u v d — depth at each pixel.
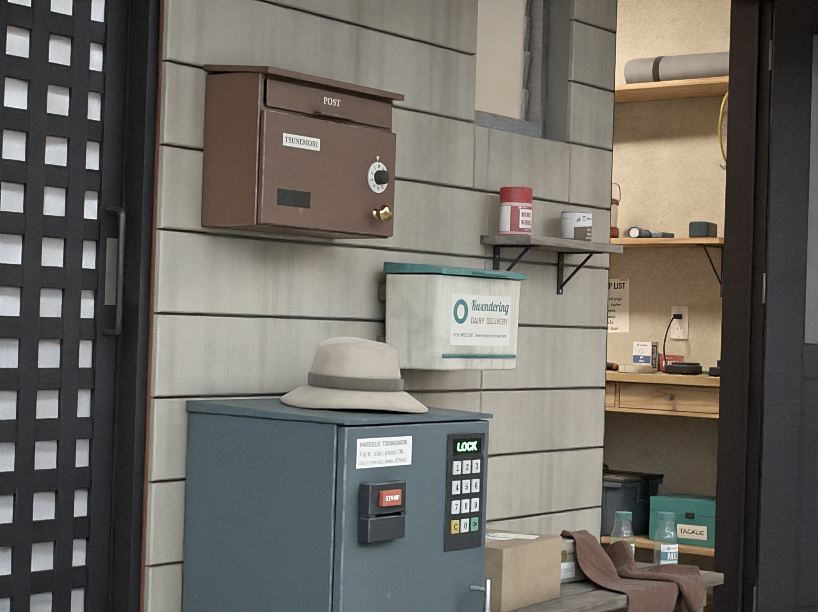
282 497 2.750
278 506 2.755
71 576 2.797
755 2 4.838
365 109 3.062
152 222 2.873
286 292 3.111
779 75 4.760
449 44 3.512
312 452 2.710
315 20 3.163
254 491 2.792
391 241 3.364
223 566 2.834
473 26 3.581
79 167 2.795
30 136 2.710
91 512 2.828
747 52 4.850
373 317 3.322
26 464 2.716
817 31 4.761
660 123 5.800
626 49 5.898
